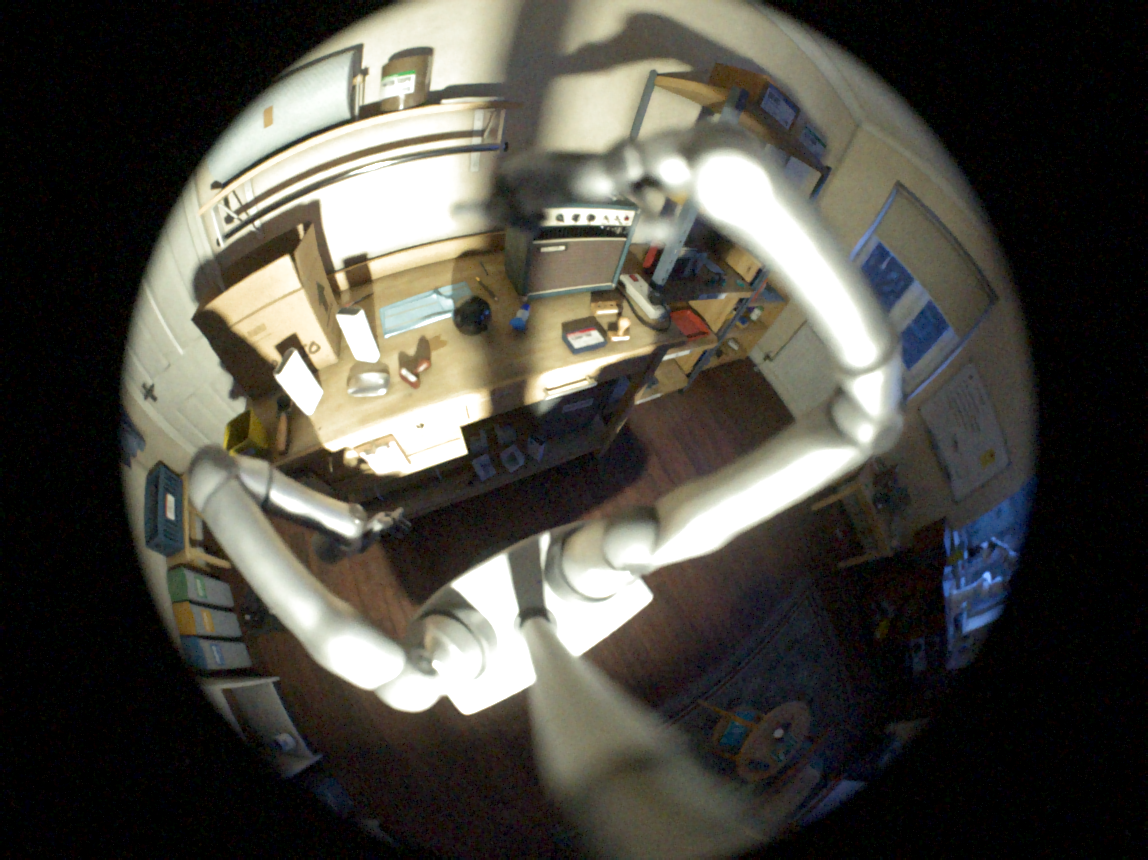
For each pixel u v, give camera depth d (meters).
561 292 0.816
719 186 0.124
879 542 1.199
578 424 1.374
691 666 1.125
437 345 0.669
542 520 1.397
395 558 1.146
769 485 0.289
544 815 0.531
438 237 0.798
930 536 0.888
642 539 0.404
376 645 0.246
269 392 0.499
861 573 1.449
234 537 0.159
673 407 1.901
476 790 0.579
